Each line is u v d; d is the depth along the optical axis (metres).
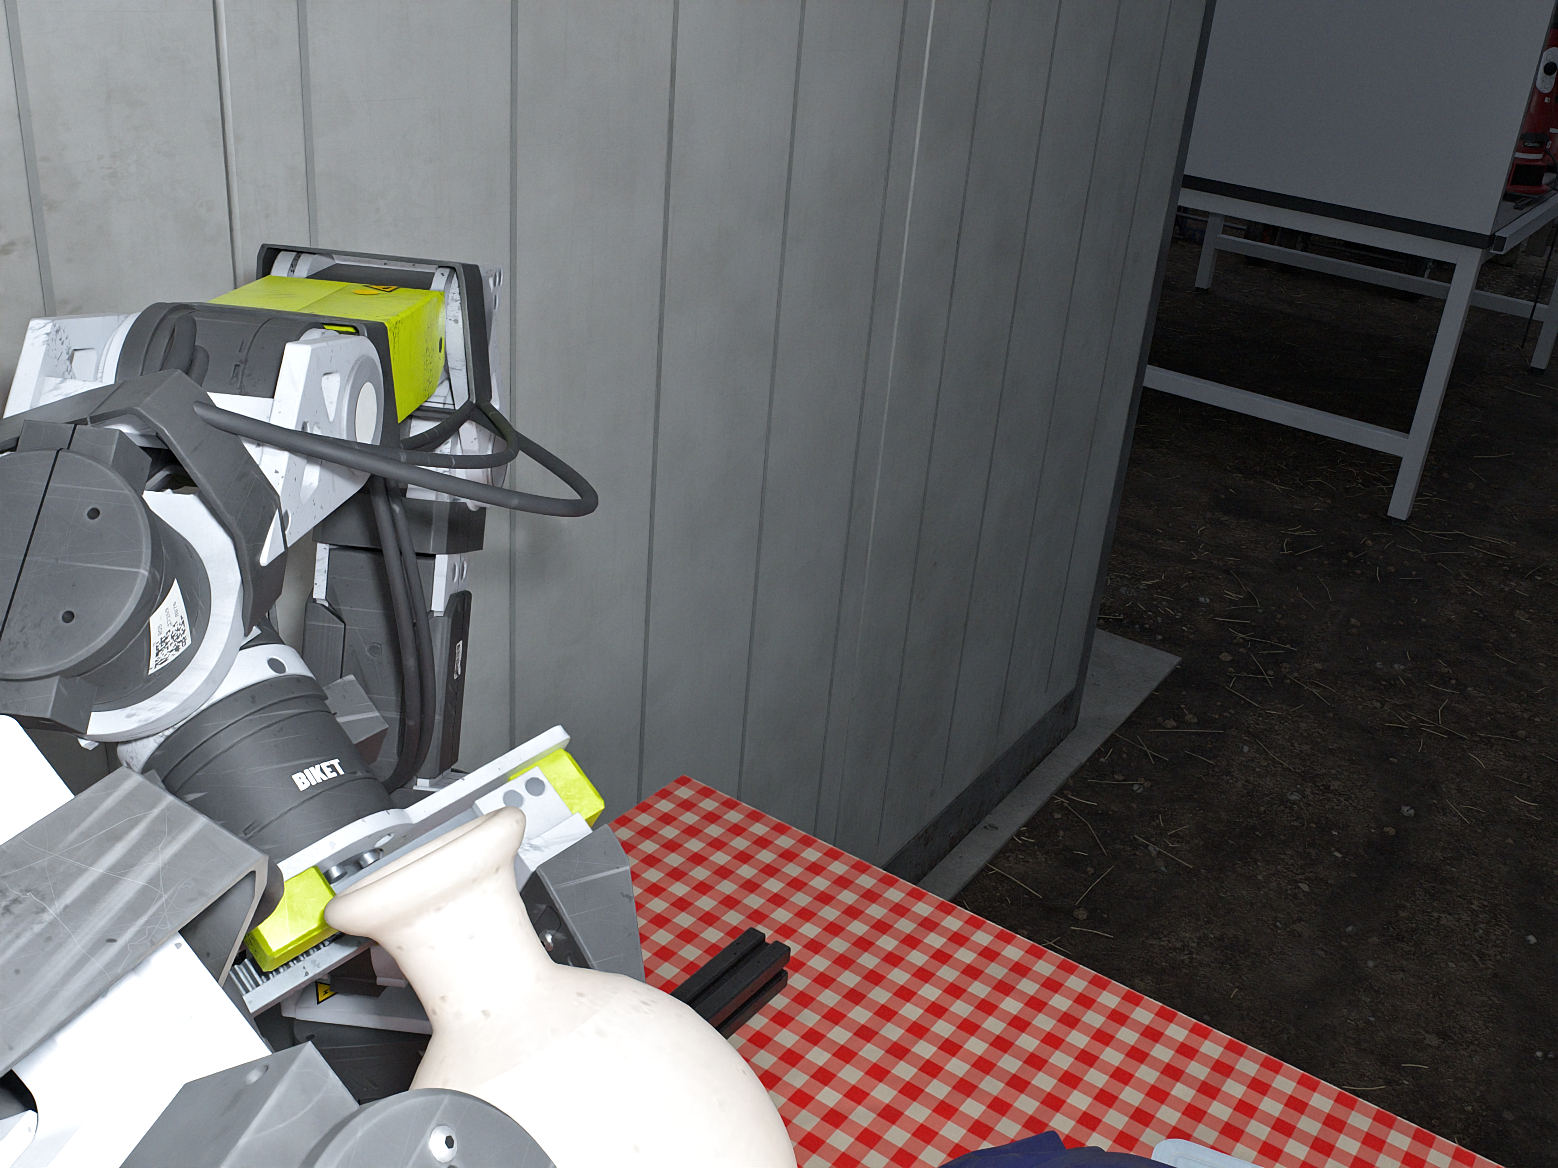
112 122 0.825
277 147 0.921
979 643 2.206
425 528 0.625
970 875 2.327
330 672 0.640
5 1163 0.187
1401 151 3.471
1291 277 6.080
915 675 2.039
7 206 0.790
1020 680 2.413
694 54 1.231
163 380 0.377
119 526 0.354
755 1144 0.355
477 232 1.088
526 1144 0.186
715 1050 0.368
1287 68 3.557
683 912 0.936
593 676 1.391
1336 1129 0.815
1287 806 2.582
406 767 0.586
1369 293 5.952
